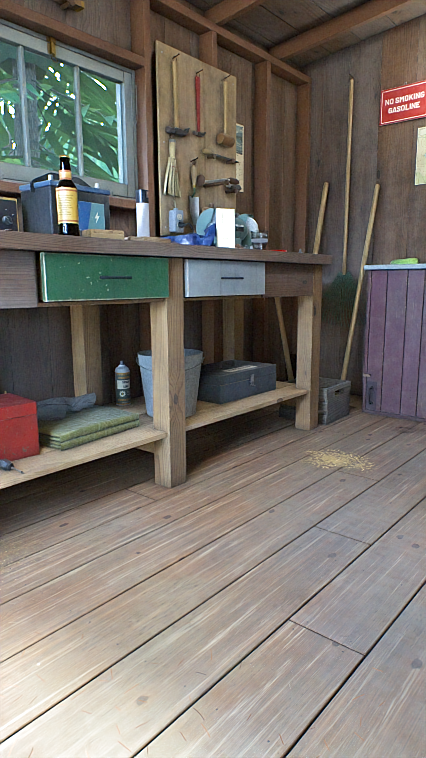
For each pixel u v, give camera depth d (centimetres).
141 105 248.8
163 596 130.9
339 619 121.7
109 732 91.4
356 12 289.2
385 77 320.3
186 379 213.1
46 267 147.3
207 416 219.2
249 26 299.7
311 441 257.8
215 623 120.4
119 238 170.6
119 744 89.0
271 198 346.1
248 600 129.1
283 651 111.2
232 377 245.3
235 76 305.9
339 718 94.1
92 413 201.2
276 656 109.7
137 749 88.0
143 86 246.3
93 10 230.5
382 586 134.8
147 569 143.3
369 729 91.7
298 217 367.1
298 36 312.8
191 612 124.5
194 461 229.8
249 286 219.7
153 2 247.4
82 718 94.3
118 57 233.8
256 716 94.6
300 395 276.4
